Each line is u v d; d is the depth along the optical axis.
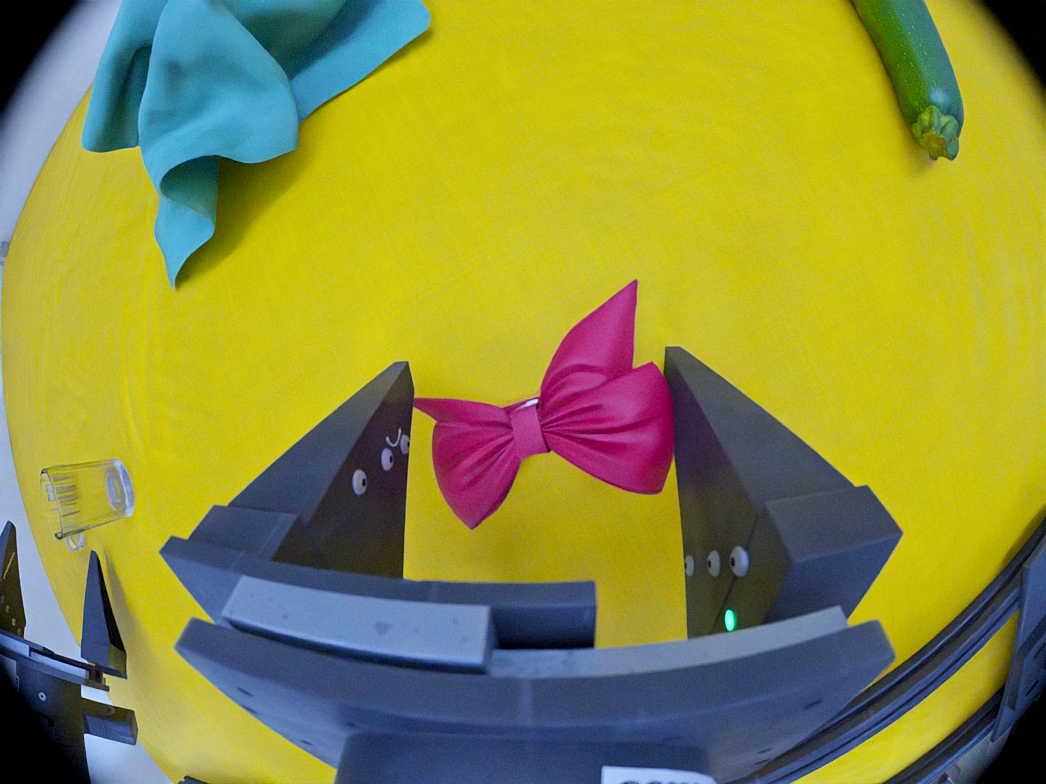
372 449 0.105
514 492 0.145
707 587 0.089
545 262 0.142
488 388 0.146
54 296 0.205
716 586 0.083
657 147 0.134
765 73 0.126
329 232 0.154
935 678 0.101
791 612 0.058
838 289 0.126
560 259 0.141
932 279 0.118
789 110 0.125
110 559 0.195
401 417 0.127
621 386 0.121
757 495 0.069
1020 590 0.089
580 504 0.142
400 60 0.148
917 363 0.121
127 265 0.179
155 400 0.174
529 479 0.144
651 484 0.120
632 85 0.135
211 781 0.201
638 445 0.119
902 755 0.115
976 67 0.097
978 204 0.109
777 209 0.129
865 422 0.126
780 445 0.081
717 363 0.134
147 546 0.182
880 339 0.124
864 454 0.126
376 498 0.104
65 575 0.222
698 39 0.129
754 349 0.132
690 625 0.099
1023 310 0.106
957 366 0.117
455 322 0.147
